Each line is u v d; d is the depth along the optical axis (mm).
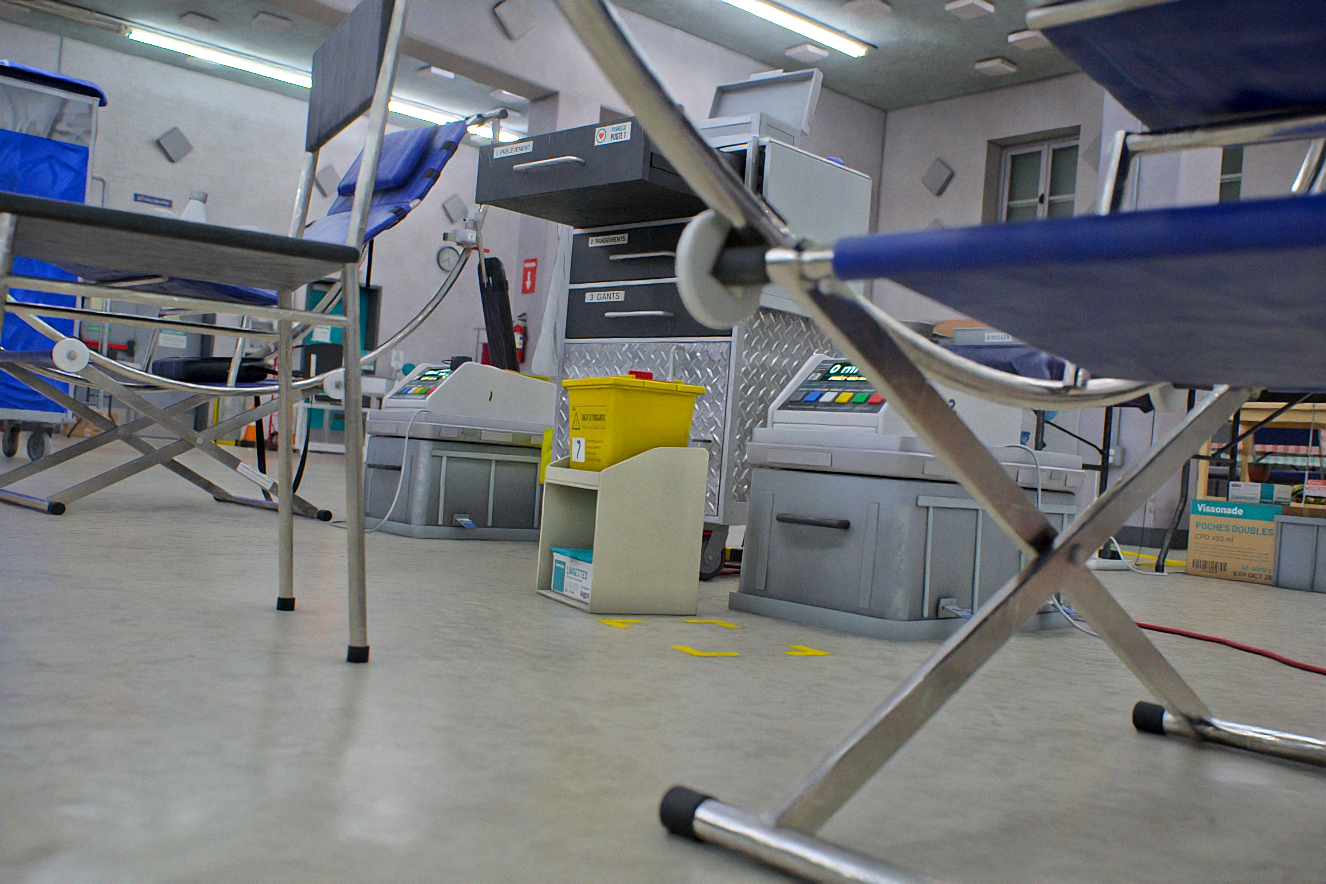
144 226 1237
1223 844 901
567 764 979
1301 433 6467
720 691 1344
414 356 15636
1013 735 1234
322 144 1605
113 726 984
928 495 1917
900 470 1884
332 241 3607
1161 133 1078
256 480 3319
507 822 816
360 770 913
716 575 2587
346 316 1342
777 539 2056
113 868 677
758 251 792
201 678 1194
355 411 1342
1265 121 1014
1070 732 1273
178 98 13559
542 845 774
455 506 3136
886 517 1901
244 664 1281
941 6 10060
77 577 1847
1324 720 1470
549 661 1447
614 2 10557
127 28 12024
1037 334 862
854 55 10949
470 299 16140
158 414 3125
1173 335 796
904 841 845
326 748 969
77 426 11663
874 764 827
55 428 12887
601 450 1979
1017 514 974
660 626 1824
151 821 760
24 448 7367
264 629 1512
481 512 3184
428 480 3087
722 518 2496
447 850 751
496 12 9790
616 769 976
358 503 1343
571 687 1299
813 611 1983
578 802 876
